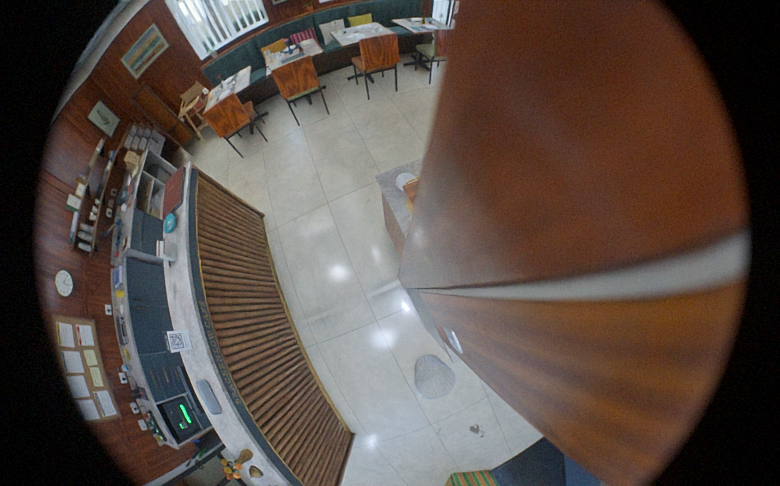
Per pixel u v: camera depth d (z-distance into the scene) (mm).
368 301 1705
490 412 1383
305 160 2083
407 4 1919
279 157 2111
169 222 732
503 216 107
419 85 2405
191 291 677
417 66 2557
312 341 1610
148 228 1285
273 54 1729
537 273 93
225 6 1761
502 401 1409
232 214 1332
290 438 735
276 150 2143
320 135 2173
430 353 1580
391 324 1653
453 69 82
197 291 724
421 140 2124
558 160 57
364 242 1837
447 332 538
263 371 924
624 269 52
